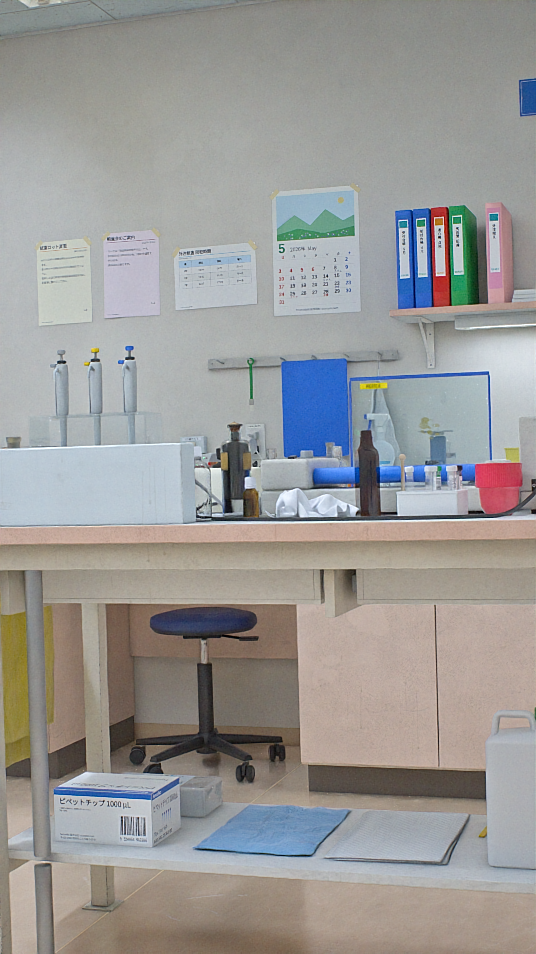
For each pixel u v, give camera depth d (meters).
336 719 3.806
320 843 2.478
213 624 4.090
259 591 2.400
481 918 2.766
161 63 4.663
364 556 2.243
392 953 2.582
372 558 2.239
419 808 3.672
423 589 2.311
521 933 2.669
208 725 4.233
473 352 4.352
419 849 2.394
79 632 4.313
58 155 4.786
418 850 2.388
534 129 4.283
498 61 4.314
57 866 3.219
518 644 3.650
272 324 4.555
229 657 4.580
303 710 3.835
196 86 4.626
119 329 4.724
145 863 2.408
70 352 4.782
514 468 2.265
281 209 4.539
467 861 2.337
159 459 2.327
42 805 2.432
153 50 4.672
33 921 2.823
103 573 2.490
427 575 2.308
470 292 4.171
